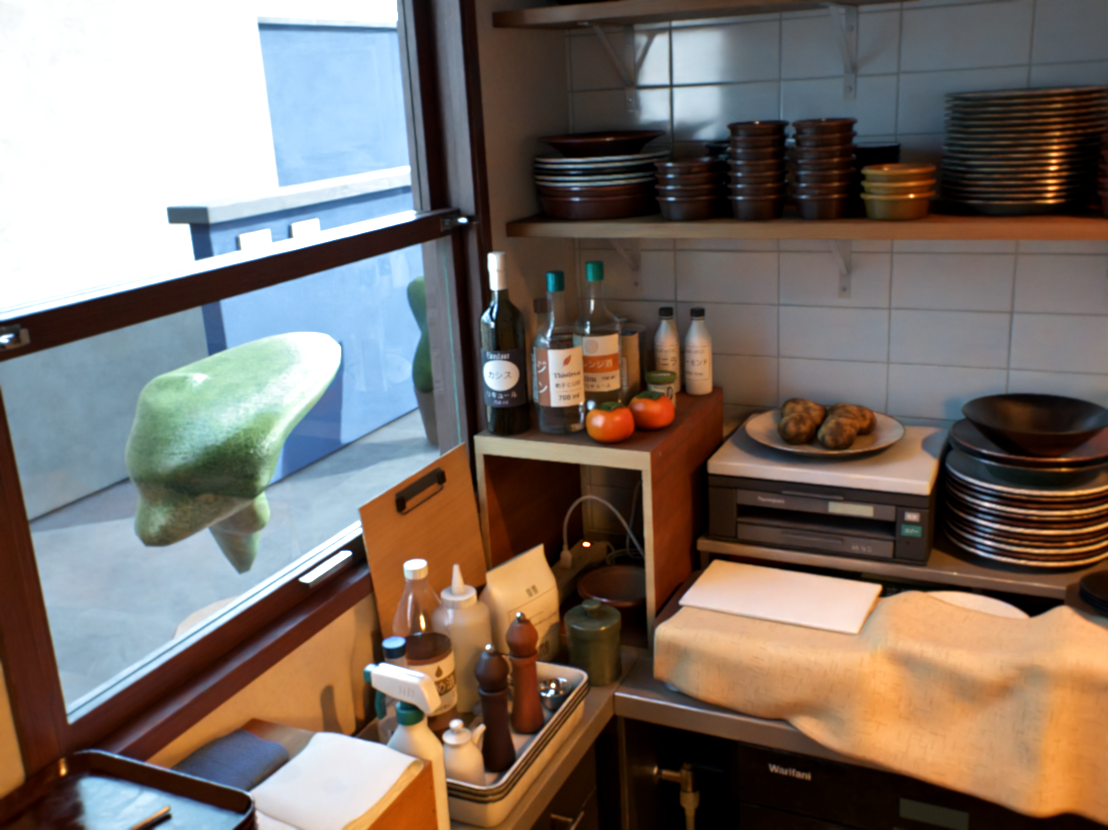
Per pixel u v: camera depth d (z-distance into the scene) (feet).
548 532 6.985
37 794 3.601
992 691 4.897
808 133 5.596
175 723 4.198
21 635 3.548
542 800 5.003
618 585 6.523
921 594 5.571
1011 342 6.271
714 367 7.069
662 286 7.067
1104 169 5.091
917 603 5.501
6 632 3.497
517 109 6.390
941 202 6.112
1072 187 5.281
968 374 6.416
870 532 5.928
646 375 6.346
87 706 3.998
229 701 4.523
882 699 5.120
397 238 5.500
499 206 6.280
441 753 4.471
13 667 3.531
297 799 3.920
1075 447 5.637
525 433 6.100
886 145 6.149
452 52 5.771
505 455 6.056
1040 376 6.254
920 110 6.130
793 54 6.331
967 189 5.458
